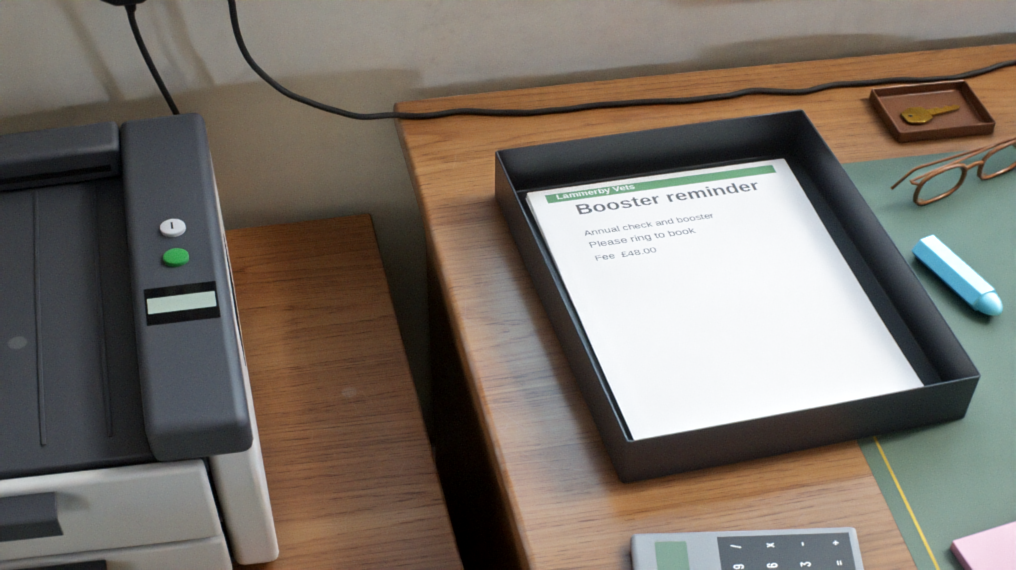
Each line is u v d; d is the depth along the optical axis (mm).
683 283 1249
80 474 1081
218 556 1179
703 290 1244
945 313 1236
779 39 1482
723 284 1249
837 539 1062
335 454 1316
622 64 1472
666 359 1190
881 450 1135
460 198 1332
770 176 1339
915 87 1433
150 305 1141
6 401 1124
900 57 1483
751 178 1337
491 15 1399
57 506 1094
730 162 1365
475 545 1578
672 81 1450
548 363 1197
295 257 1487
